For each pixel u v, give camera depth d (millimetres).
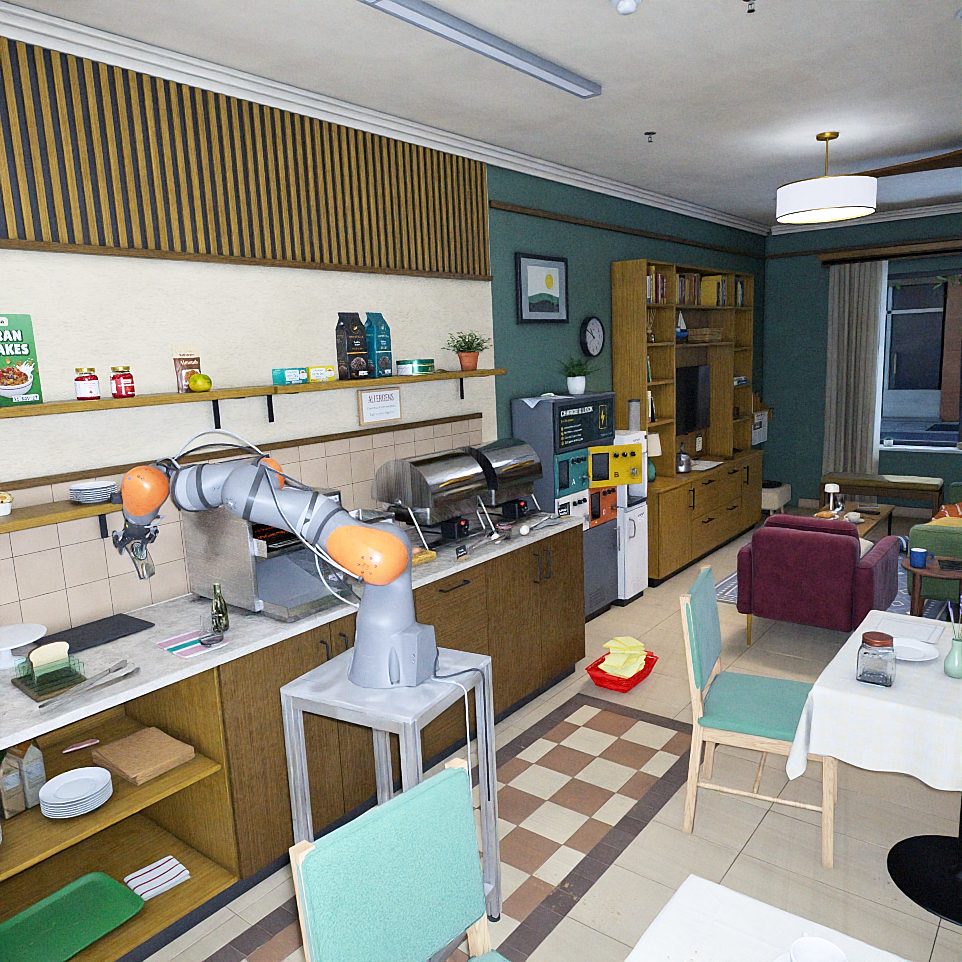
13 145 2448
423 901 1587
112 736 2719
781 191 4383
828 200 4176
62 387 2639
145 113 2782
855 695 2292
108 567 2797
